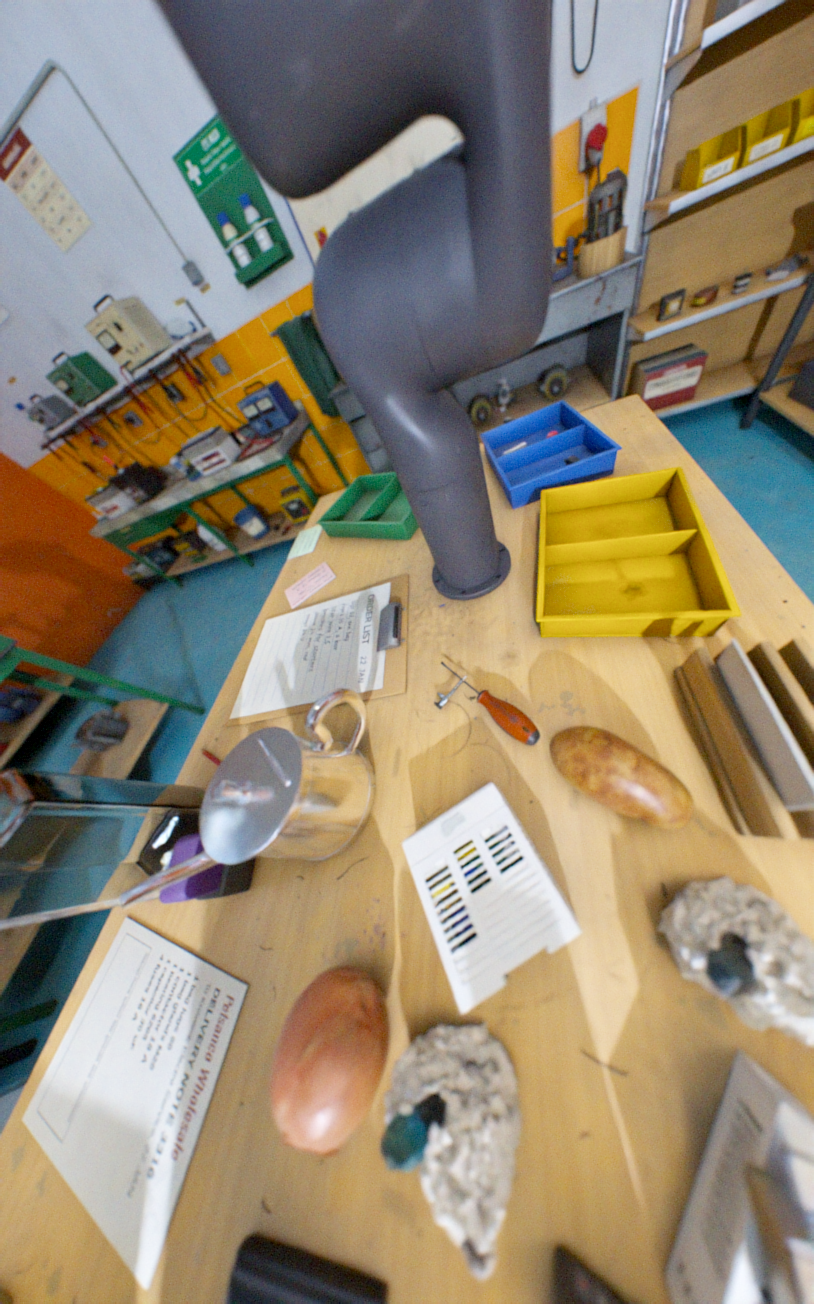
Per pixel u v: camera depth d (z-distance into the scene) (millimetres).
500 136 112
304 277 1476
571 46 975
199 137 1148
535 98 110
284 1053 159
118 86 1068
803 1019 126
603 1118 154
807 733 183
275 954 247
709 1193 129
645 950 182
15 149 1184
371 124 119
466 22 94
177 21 100
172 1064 226
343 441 2163
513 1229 145
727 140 996
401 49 100
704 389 1603
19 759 2185
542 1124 160
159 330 1606
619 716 261
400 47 100
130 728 1543
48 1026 1063
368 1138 177
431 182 143
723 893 177
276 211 1304
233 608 2322
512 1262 140
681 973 159
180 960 266
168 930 287
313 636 454
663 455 425
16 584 2351
